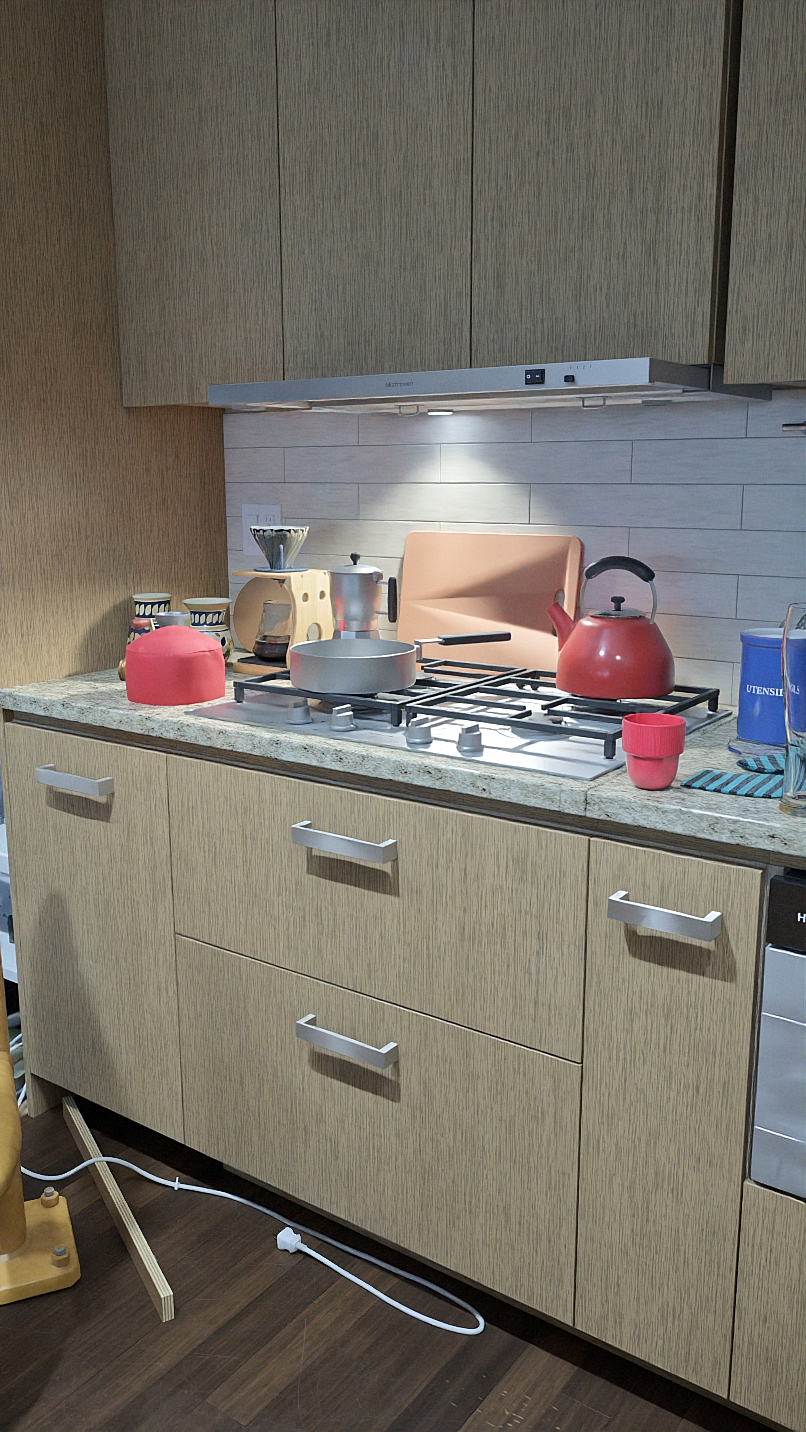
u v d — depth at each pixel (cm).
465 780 159.1
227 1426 162.2
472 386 165.6
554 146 173.0
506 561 221.7
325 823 177.8
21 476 219.3
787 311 157.7
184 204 217.7
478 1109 169.7
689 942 145.1
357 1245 200.1
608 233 170.4
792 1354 146.5
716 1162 148.1
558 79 170.9
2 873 299.8
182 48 211.5
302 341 206.9
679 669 206.7
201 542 259.7
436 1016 171.4
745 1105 144.4
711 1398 166.0
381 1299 187.0
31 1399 167.0
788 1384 147.5
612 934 151.4
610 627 186.1
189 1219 207.2
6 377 214.2
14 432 216.9
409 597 234.9
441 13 180.1
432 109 183.8
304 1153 193.3
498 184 179.4
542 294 178.2
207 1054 203.6
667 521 203.3
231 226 211.9
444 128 183.2
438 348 190.7
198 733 188.8
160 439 246.3
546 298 178.0
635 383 151.3
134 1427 162.1
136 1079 217.0
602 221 170.7
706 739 176.7
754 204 157.8
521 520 220.3
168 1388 169.0
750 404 191.4
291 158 201.5
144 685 203.4
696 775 153.9
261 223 207.8
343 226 197.6
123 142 224.1
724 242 164.6
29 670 226.0
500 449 220.3
